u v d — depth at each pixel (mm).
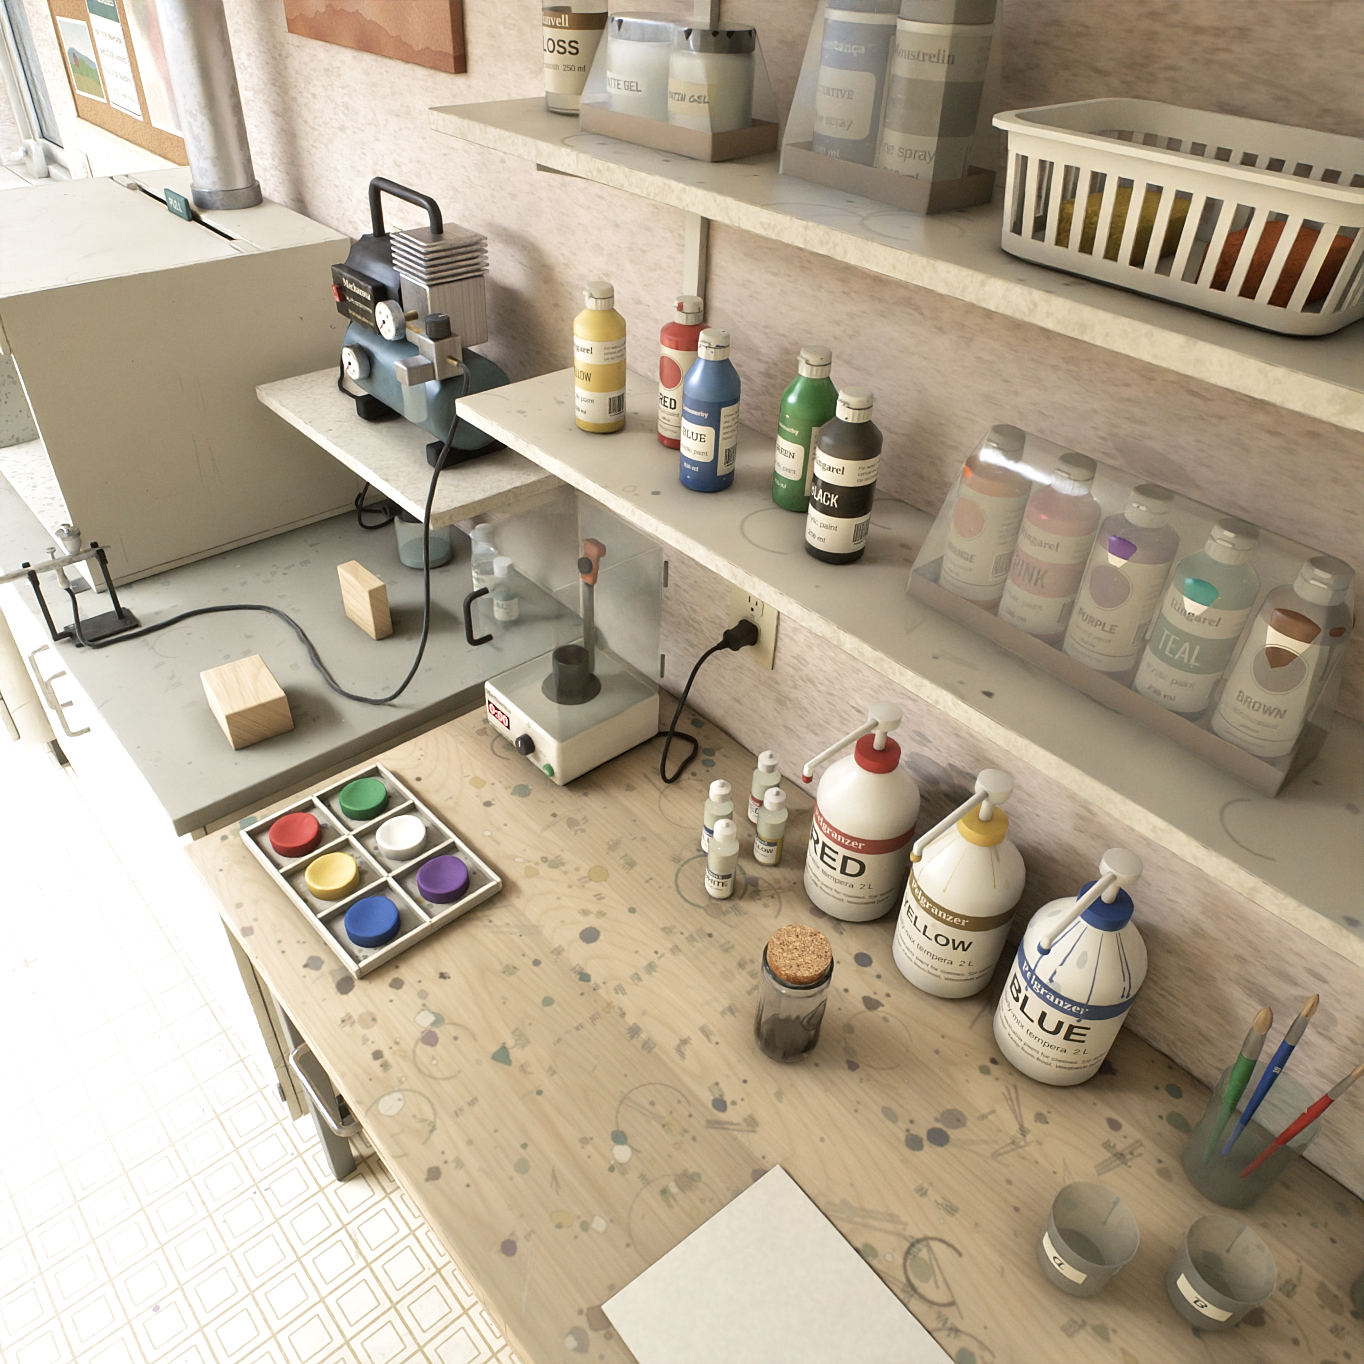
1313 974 915
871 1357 838
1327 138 632
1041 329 876
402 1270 1608
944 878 1033
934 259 660
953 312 934
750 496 1035
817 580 915
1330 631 661
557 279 1354
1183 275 588
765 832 1227
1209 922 977
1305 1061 955
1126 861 919
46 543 1746
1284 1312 879
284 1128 1782
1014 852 1047
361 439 1468
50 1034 1904
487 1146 971
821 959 981
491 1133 981
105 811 2124
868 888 1157
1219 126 674
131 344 1494
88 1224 1641
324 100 1630
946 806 1186
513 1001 1097
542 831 1293
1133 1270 903
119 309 1461
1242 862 665
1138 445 851
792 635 1274
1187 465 827
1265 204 538
